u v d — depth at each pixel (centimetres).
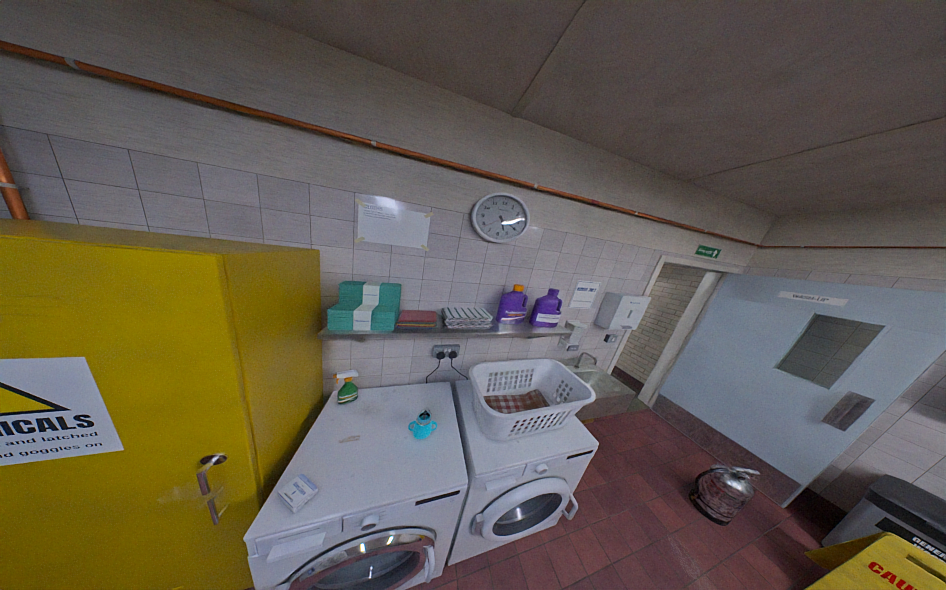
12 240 34.6
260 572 57.7
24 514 48.8
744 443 155.4
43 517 50.1
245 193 73.3
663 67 60.2
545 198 106.2
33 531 50.6
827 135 77.7
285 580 61.8
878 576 86.9
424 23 56.7
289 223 79.7
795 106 67.3
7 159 57.1
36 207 61.3
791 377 139.6
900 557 85.3
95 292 39.5
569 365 155.7
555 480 90.0
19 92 54.2
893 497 102.0
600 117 83.6
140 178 65.2
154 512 57.7
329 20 59.2
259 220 76.9
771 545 116.4
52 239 37.1
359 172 80.5
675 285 229.2
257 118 67.9
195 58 60.4
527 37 56.8
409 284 101.2
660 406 210.6
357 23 59.0
